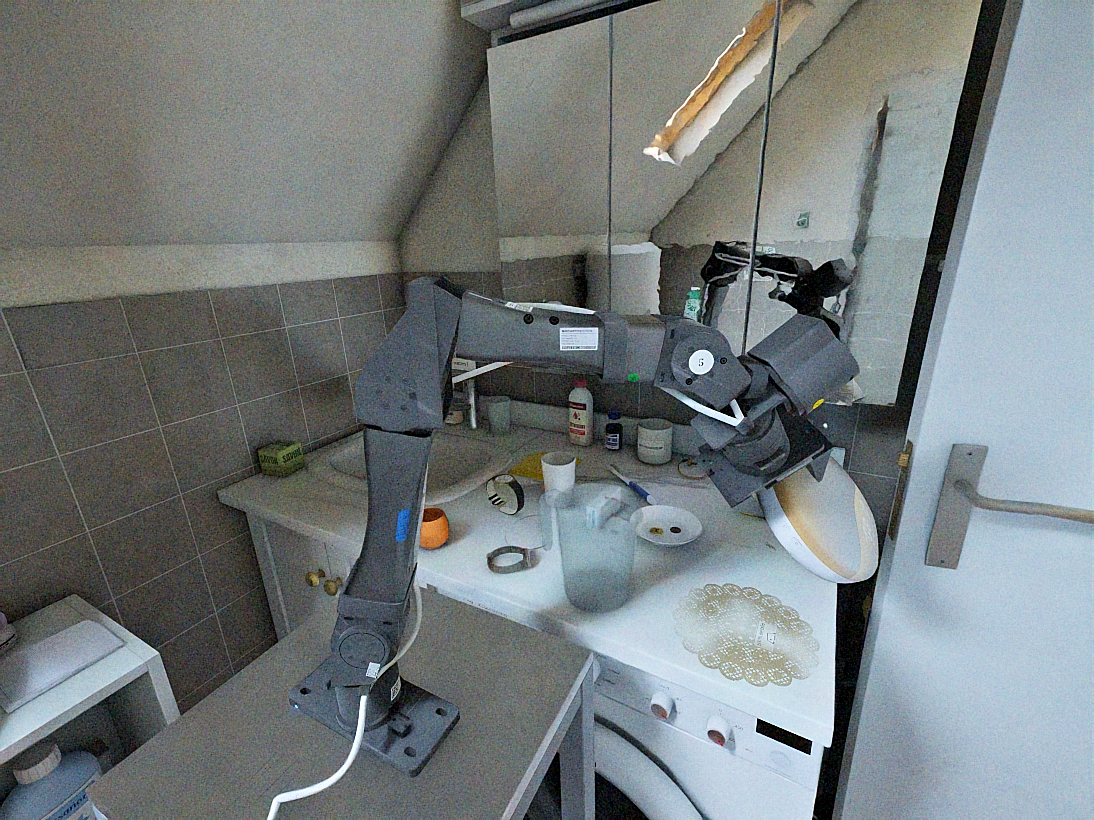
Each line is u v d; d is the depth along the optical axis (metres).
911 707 0.830
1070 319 0.610
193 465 1.058
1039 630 0.730
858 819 0.931
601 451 1.215
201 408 1.056
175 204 0.918
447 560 0.822
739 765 0.661
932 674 0.801
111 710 0.960
